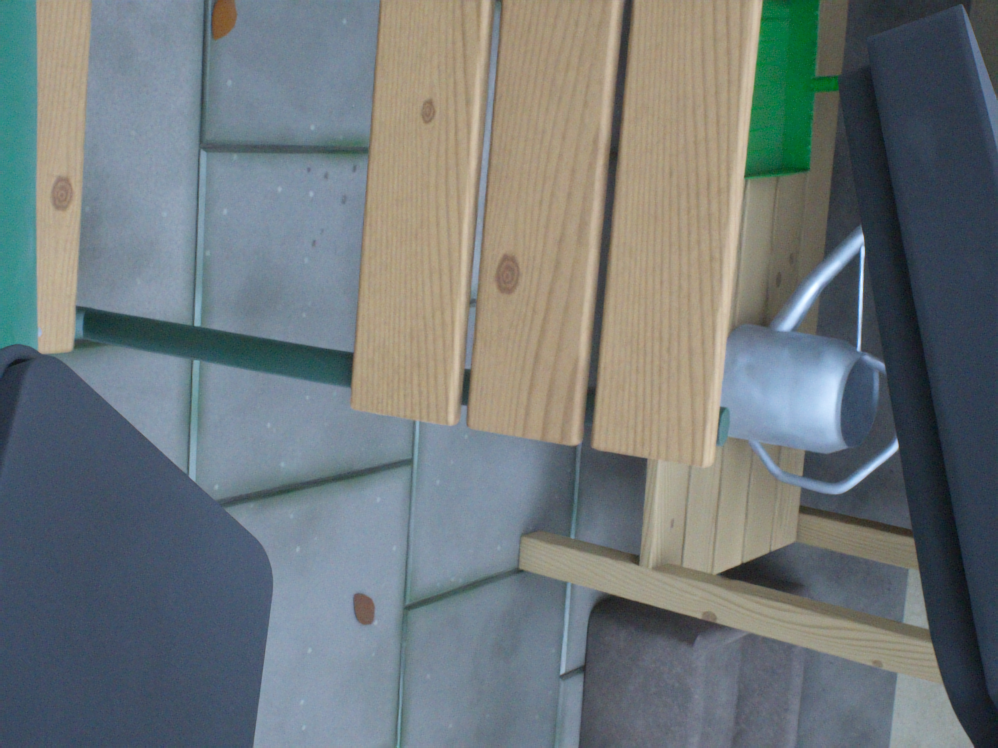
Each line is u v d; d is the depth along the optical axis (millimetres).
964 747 2615
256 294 1827
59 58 1016
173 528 115
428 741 2228
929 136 78
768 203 2331
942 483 68
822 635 2058
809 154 2310
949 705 2624
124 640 107
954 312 71
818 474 2727
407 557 2134
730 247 857
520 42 895
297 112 1837
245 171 1784
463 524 2219
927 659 1976
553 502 2397
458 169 916
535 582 2389
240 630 119
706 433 870
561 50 885
